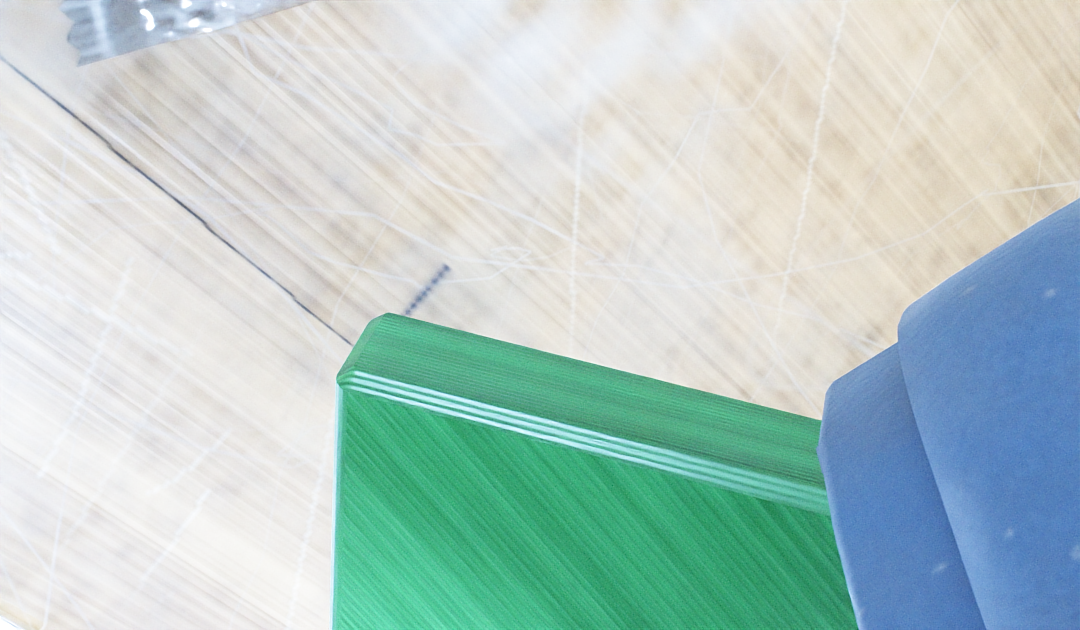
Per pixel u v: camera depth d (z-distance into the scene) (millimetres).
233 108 190
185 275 194
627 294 221
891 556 50
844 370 242
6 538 197
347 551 96
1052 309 52
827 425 56
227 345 200
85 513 200
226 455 205
